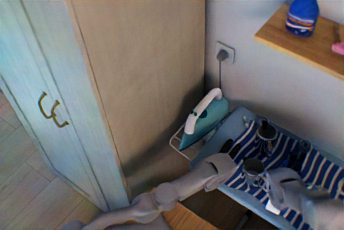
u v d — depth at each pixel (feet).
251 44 4.950
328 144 5.307
